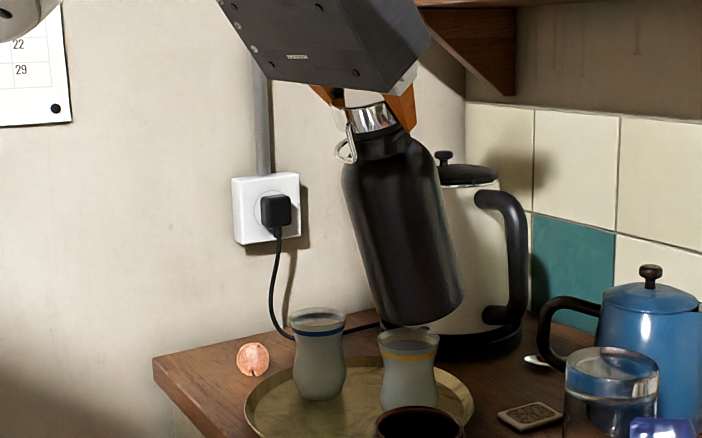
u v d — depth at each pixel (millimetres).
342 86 543
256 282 1080
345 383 908
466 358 960
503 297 989
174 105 983
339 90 610
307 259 1114
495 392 883
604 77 980
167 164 990
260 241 1039
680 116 895
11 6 331
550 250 1081
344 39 498
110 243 970
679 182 894
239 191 1015
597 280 1016
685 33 877
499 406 850
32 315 937
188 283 1030
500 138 1138
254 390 872
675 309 752
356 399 868
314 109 1082
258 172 1040
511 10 1084
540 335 856
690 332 755
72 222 943
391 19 505
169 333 1028
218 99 1010
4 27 343
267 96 1044
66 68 912
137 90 957
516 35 1100
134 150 966
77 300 961
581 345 1009
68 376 970
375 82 514
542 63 1065
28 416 953
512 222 902
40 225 925
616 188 973
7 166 896
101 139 944
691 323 754
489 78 1083
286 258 1097
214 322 1057
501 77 1094
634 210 953
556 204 1061
